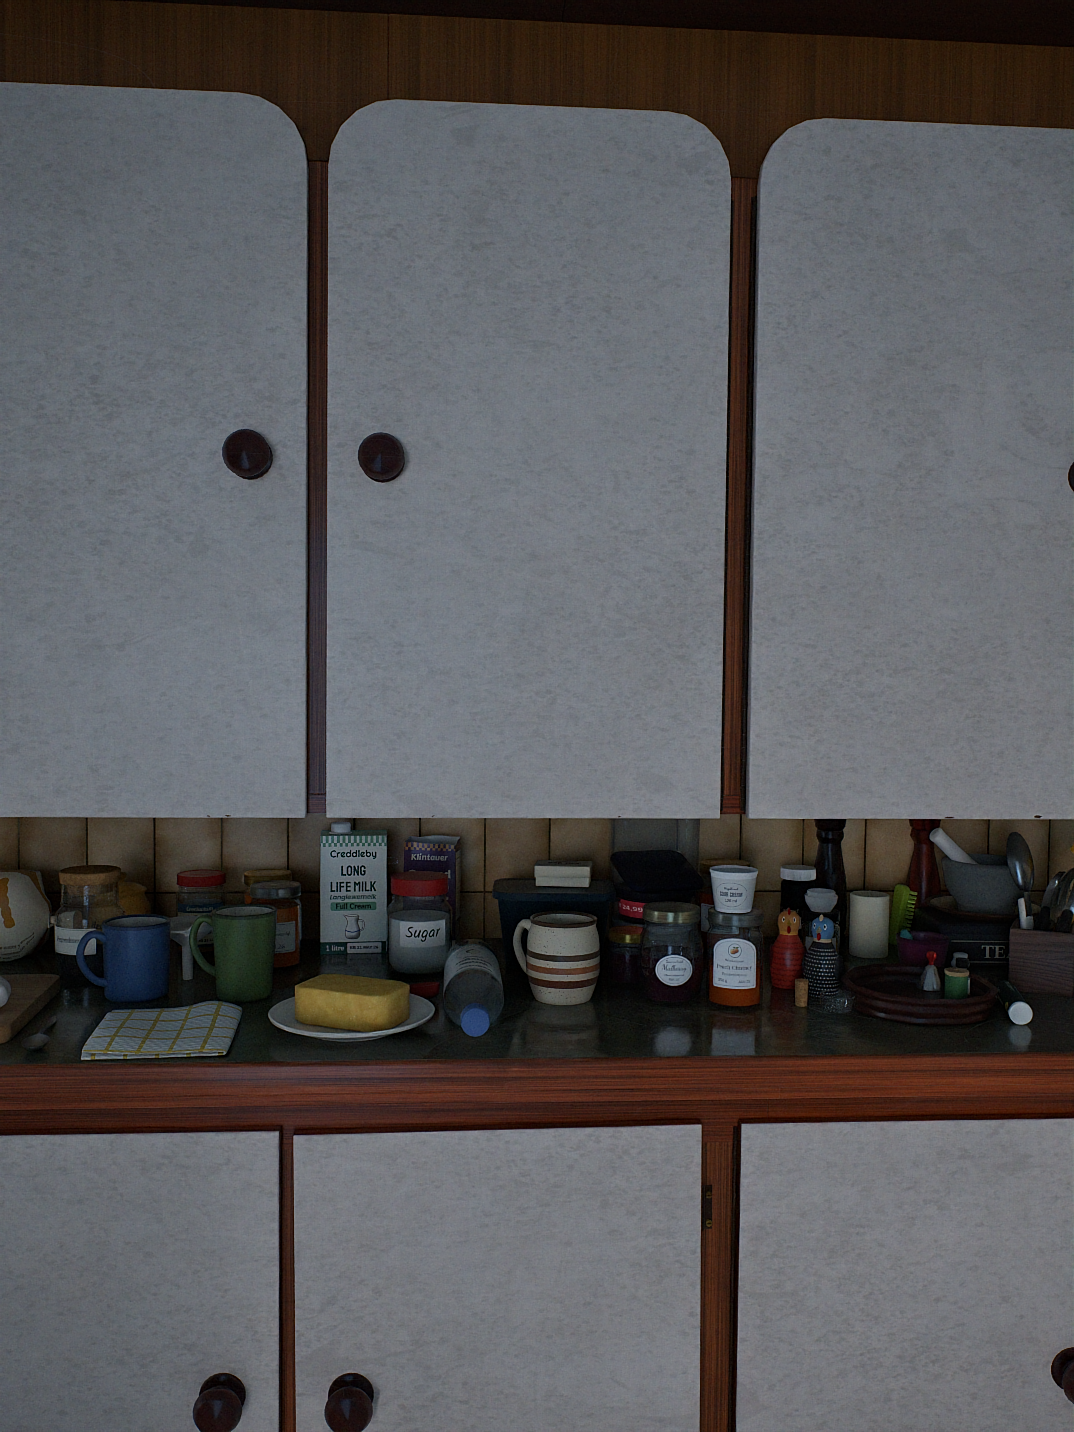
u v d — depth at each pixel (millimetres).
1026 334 1428
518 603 1400
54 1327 1312
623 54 1399
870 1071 1330
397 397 1380
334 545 1382
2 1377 1310
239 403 1368
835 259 1408
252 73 1370
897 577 1430
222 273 1360
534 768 1410
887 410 1421
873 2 1344
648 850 1786
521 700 1405
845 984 1527
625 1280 1354
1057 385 1434
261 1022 1433
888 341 1417
